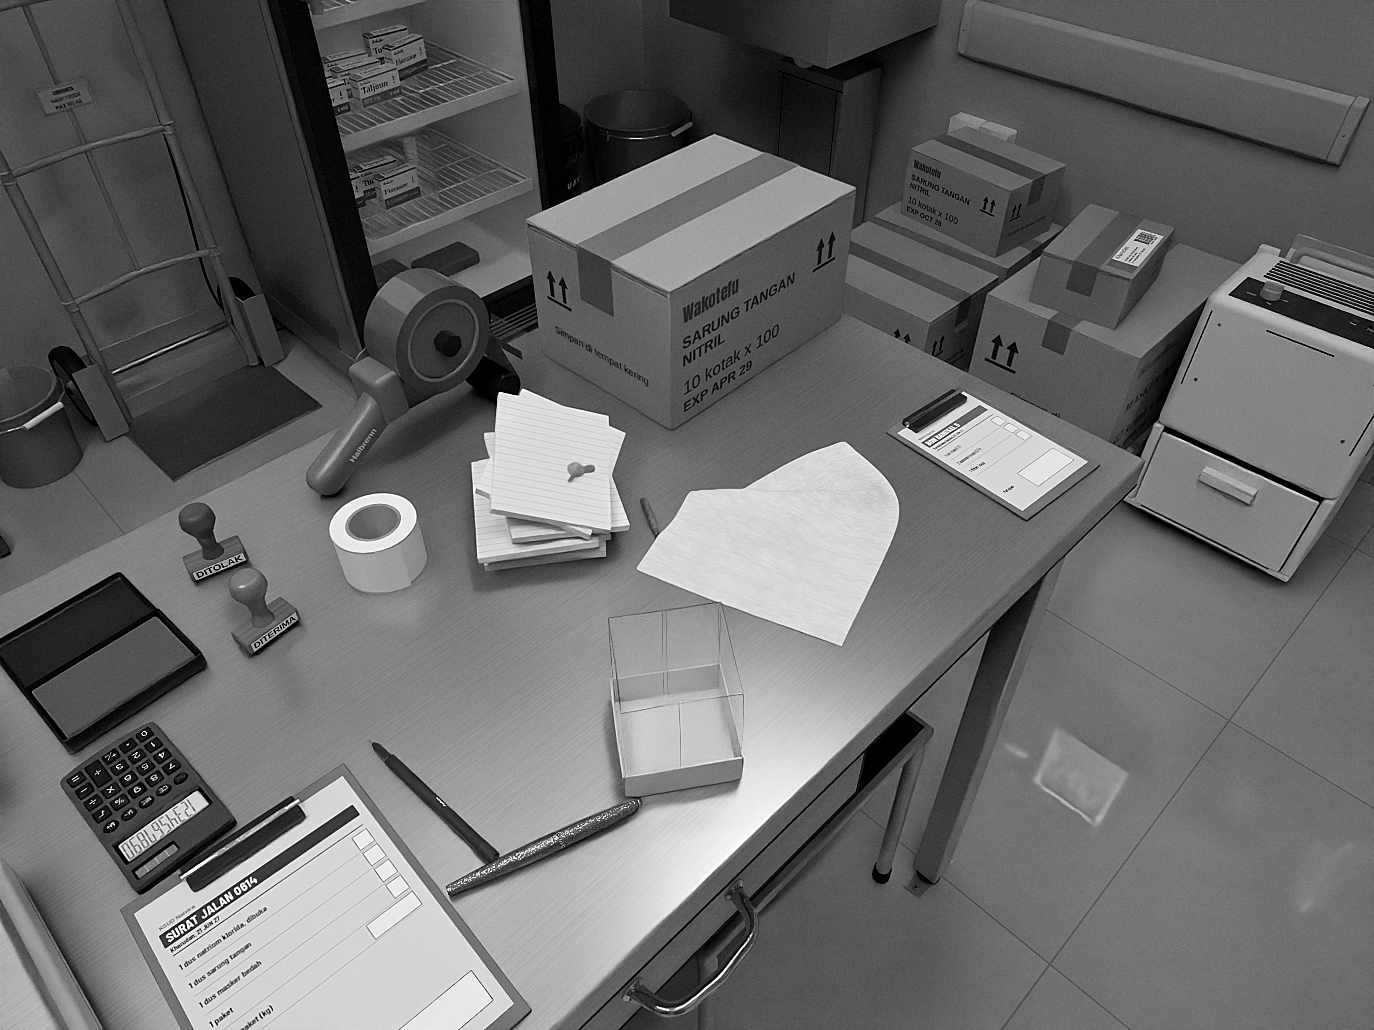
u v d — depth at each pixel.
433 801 0.687
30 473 2.178
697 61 3.027
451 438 0.987
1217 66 1.996
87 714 0.734
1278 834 1.588
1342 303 1.718
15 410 2.256
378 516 0.852
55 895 0.648
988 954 1.454
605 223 0.976
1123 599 1.951
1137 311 1.910
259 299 2.425
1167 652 1.855
